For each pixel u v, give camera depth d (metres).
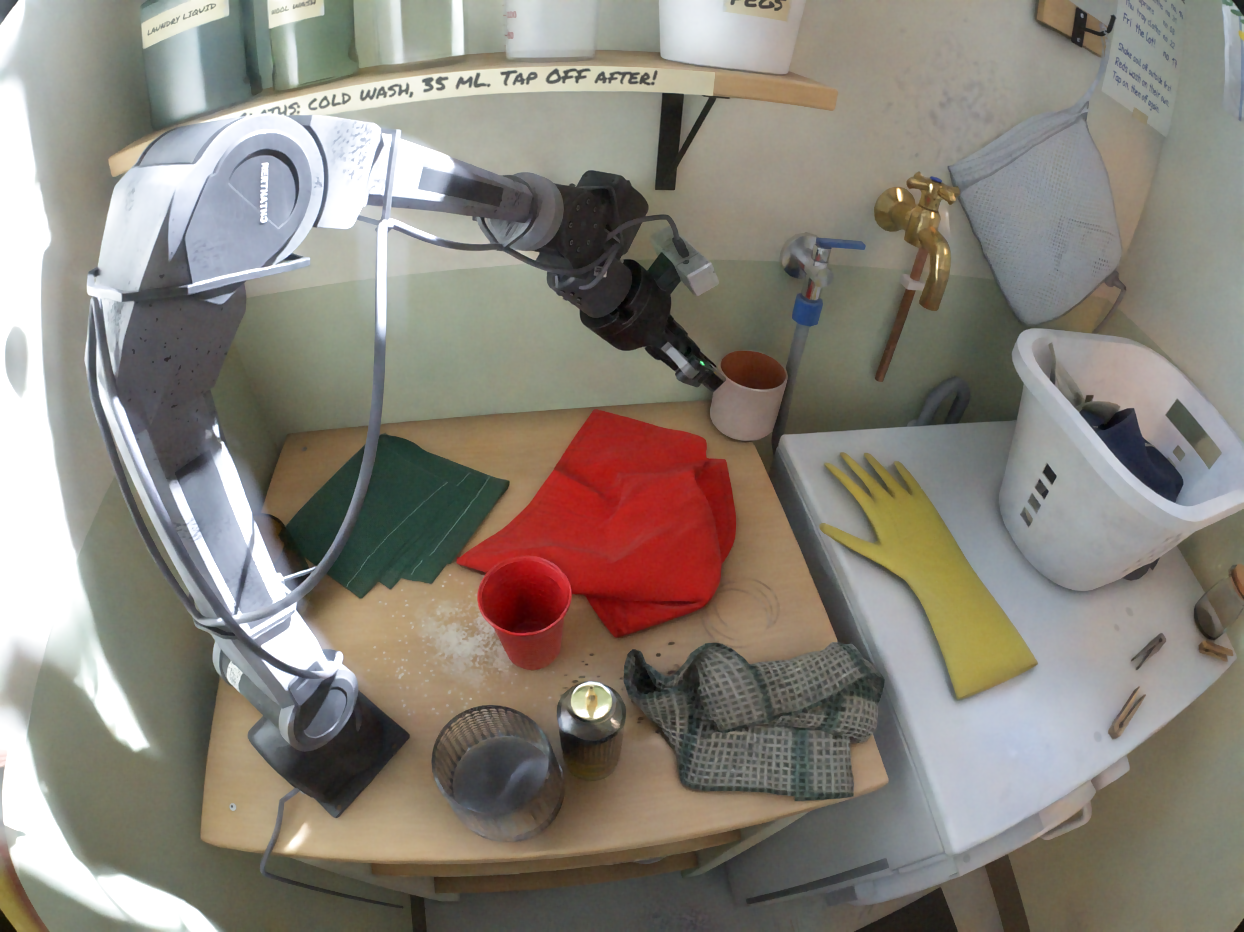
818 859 0.593
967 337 0.721
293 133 0.162
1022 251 0.572
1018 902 0.811
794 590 0.529
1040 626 0.496
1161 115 0.451
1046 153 0.472
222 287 0.163
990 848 0.404
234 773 0.358
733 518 0.584
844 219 0.575
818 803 0.385
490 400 0.678
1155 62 0.390
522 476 0.616
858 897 0.581
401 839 0.348
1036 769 0.386
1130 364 0.581
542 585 0.459
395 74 0.309
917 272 0.613
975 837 0.350
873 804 0.480
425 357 0.619
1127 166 0.525
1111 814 0.638
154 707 0.334
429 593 0.506
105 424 0.163
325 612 0.480
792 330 0.674
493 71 0.301
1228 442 0.458
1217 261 0.457
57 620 0.241
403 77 0.293
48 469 0.250
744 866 0.883
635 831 0.369
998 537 0.583
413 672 0.449
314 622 0.471
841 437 0.690
